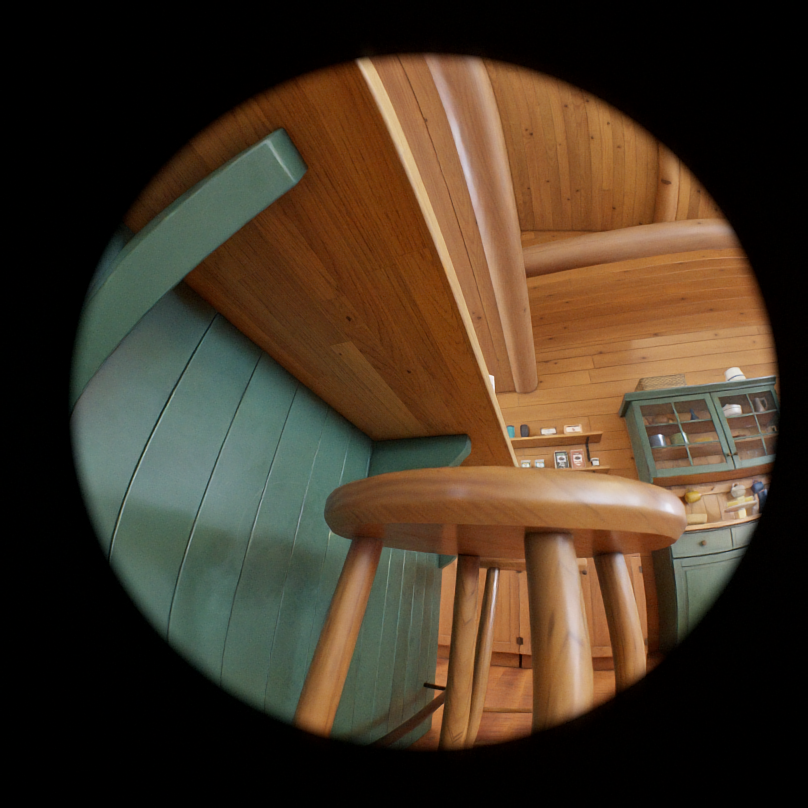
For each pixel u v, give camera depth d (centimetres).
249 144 23.7
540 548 17.2
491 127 132.5
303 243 33.1
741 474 205.5
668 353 292.9
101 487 26.4
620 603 26.0
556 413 306.1
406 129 137.4
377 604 73.2
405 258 34.0
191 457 37.1
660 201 321.2
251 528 44.2
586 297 365.8
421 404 62.9
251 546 43.6
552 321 365.8
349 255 34.2
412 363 51.0
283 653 44.8
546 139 342.2
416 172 28.1
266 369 50.9
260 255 34.6
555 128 325.1
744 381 219.0
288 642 46.3
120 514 27.9
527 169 388.1
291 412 55.3
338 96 20.6
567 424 296.4
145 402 32.4
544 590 15.7
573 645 13.6
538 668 13.8
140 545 29.3
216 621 35.8
